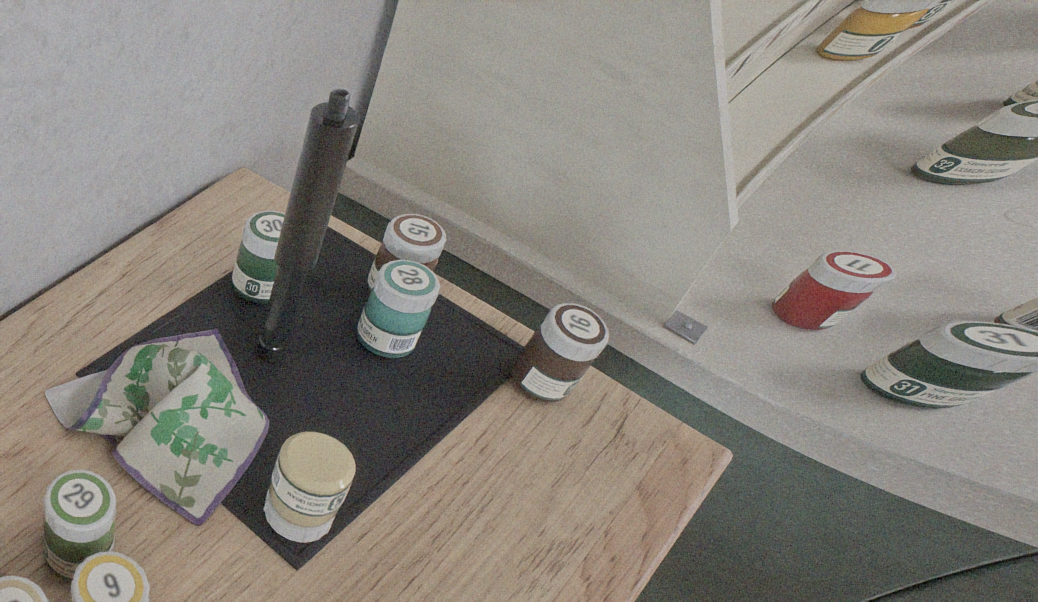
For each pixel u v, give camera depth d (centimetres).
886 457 57.5
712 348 63.6
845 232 71.6
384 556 44.8
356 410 50.8
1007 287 66.9
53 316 57.0
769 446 62.2
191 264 59.9
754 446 62.9
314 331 55.1
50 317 56.9
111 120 55.8
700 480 46.9
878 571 62.0
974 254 69.3
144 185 62.6
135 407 50.7
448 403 50.9
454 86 69.7
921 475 57.0
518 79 65.3
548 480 47.4
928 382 58.1
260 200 64.2
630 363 67.6
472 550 44.8
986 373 56.9
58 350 54.9
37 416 51.5
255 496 47.1
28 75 48.4
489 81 67.2
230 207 63.8
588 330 47.5
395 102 74.6
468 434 49.7
